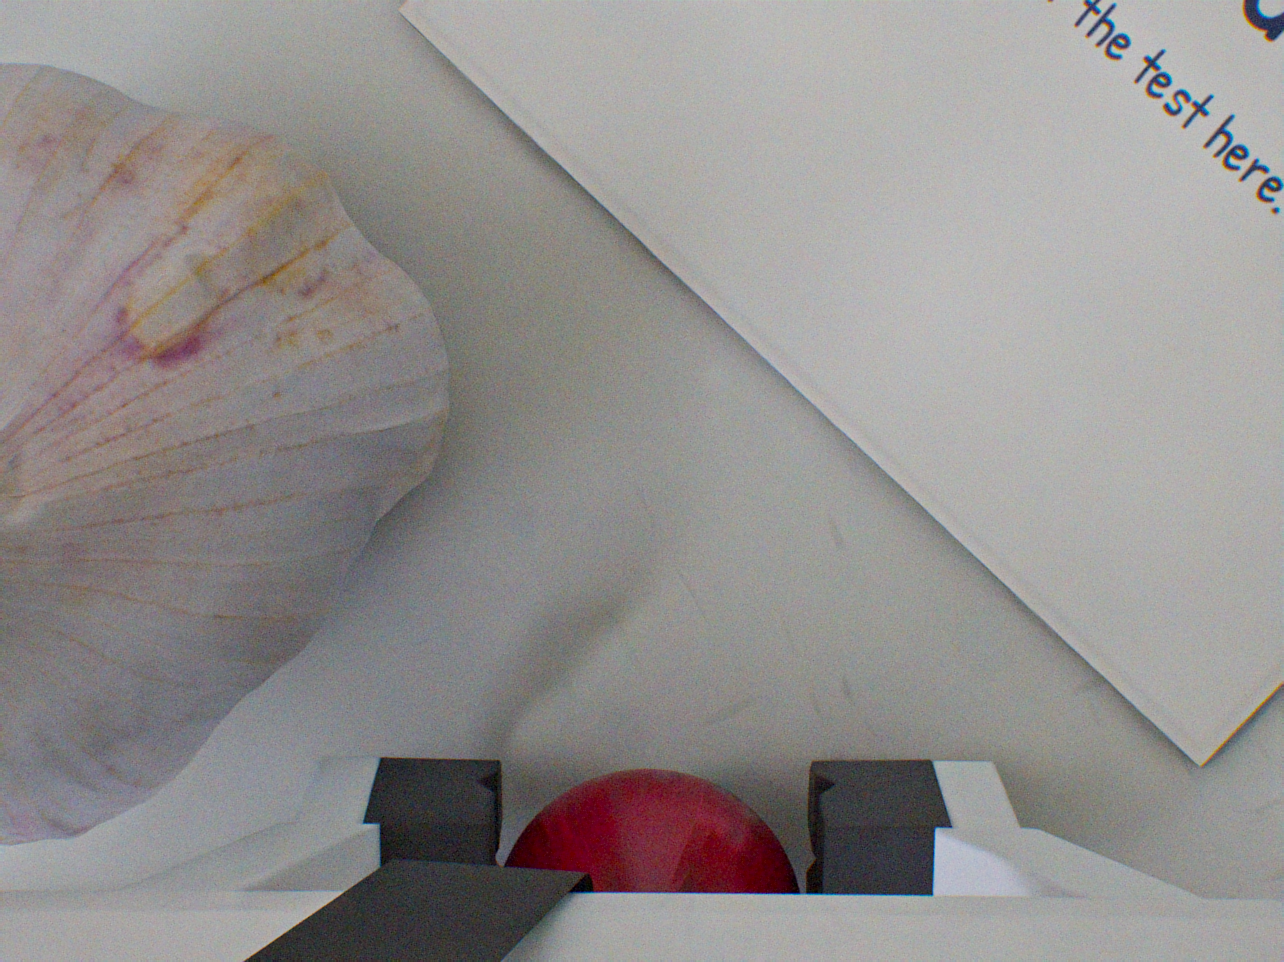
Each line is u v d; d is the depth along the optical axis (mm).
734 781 210
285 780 211
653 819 190
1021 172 207
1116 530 207
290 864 178
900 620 210
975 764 200
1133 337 207
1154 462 207
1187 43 206
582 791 195
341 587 210
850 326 207
